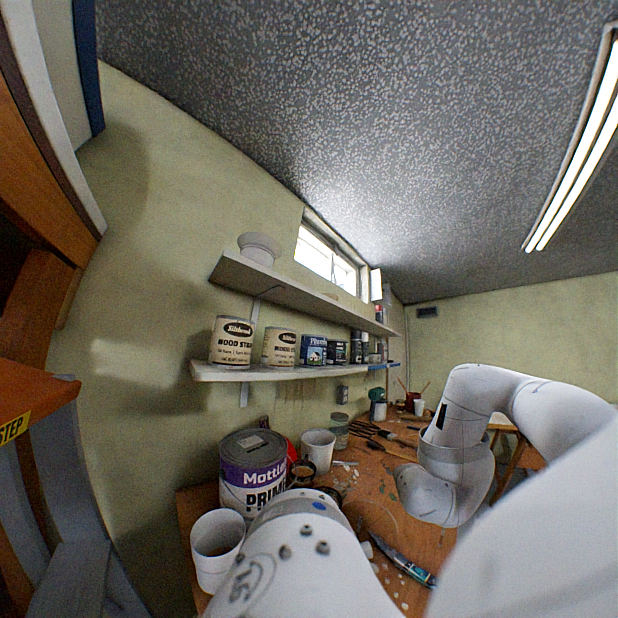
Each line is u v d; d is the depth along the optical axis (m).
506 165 0.404
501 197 0.546
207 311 0.418
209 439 0.358
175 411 0.313
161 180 0.316
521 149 0.322
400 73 0.252
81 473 0.087
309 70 0.271
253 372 0.319
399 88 0.292
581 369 0.736
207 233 0.430
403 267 1.382
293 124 0.436
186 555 0.120
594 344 0.681
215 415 0.387
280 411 0.557
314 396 0.704
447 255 1.109
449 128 0.365
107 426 0.194
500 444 1.095
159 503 0.215
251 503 0.213
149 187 0.294
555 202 0.388
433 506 0.149
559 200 0.367
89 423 0.168
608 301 0.613
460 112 0.305
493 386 0.156
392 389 1.480
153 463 0.241
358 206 0.816
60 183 0.081
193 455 0.315
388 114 0.376
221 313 0.450
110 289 0.238
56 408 0.076
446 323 1.876
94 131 0.141
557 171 0.313
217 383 0.411
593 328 0.706
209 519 0.166
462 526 0.550
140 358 0.276
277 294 0.510
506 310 1.390
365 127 0.432
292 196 0.752
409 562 0.138
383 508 0.281
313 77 0.290
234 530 0.172
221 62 0.222
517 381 0.140
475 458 0.147
